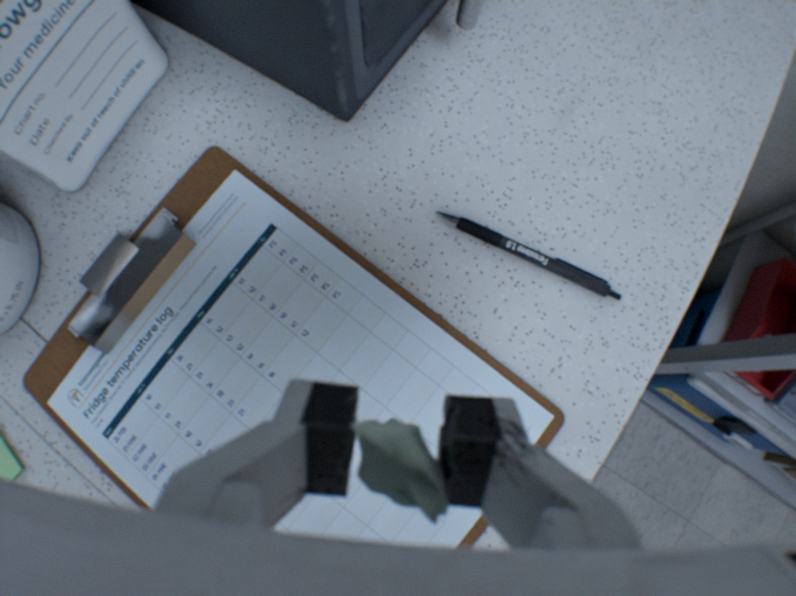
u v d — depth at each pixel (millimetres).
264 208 320
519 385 300
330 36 240
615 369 304
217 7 279
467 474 86
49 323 312
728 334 706
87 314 298
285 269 313
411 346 304
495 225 321
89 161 320
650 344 306
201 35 335
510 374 301
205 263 314
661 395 1023
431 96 338
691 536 1120
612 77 341
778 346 513
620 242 318
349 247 316
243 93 340
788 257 735
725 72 343
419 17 321
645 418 1176
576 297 312
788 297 719
